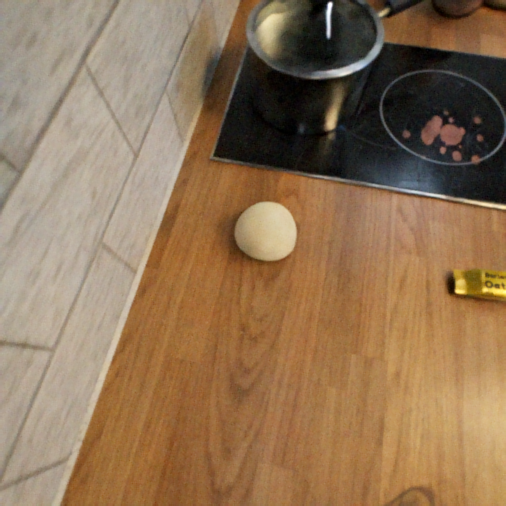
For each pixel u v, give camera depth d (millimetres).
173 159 402
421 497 285
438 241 377
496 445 300
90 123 235
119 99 264
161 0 300
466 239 377
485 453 298
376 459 296
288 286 357
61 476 288
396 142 422
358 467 294
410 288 356
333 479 291
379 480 290
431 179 401
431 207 393
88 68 222
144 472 293
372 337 337
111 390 318
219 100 458
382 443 301
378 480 290
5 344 197
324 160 412
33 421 236
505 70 469
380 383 320
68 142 216
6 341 197
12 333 200
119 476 292
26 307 208
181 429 306
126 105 276
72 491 288
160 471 293
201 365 327
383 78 464
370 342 335
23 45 170
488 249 373
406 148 418
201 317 345
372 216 389
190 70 401
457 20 519
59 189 217
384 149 418
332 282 359
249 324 342
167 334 338
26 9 168
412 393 317
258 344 334
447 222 386
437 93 453
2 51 159
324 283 358
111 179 275
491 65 473
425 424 307
